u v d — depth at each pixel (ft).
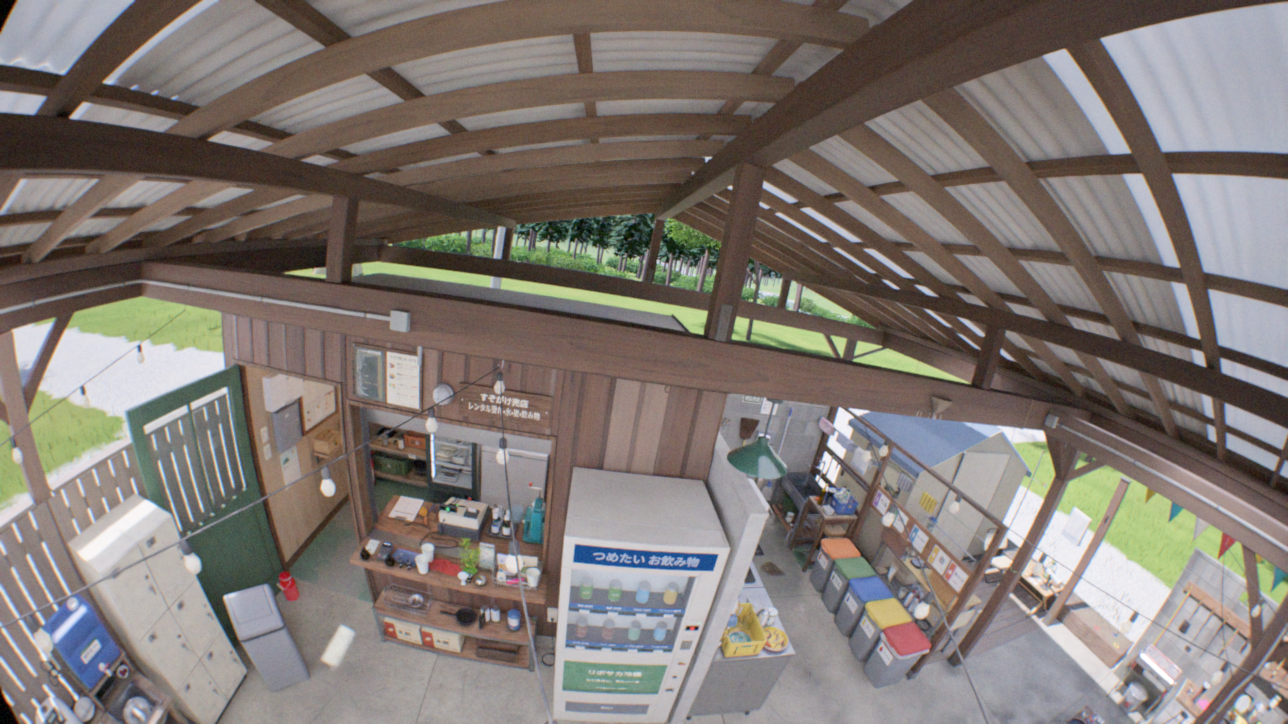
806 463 18.196
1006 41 1.228
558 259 142.529
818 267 13.690
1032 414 6.928
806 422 17.632
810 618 11.982
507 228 14.278
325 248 10.094
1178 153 1.368
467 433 8.194
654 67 3.869
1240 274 1.502
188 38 1.063
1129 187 2.178
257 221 5.619
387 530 8.327
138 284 3.614
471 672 7.909
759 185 5.092
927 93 2.045
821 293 17.124
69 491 1.904
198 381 5.170
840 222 7.336
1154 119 1.382
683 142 6.606
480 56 3.119
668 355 5.471
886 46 2.007
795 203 8.677
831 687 9.143
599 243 152.169
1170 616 6.035
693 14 2.275
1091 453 5.735
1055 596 11.535
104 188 1.517
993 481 14.483
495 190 9.011
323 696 5.542
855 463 14.413
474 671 7.967
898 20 1.854
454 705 6.853
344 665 6.587
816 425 17.731
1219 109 0.820
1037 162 2.846
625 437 8.117
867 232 7.456
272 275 4.356
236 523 6.224
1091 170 2.263
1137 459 4.633
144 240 3.862
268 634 4.958
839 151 5.375
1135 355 3.510
